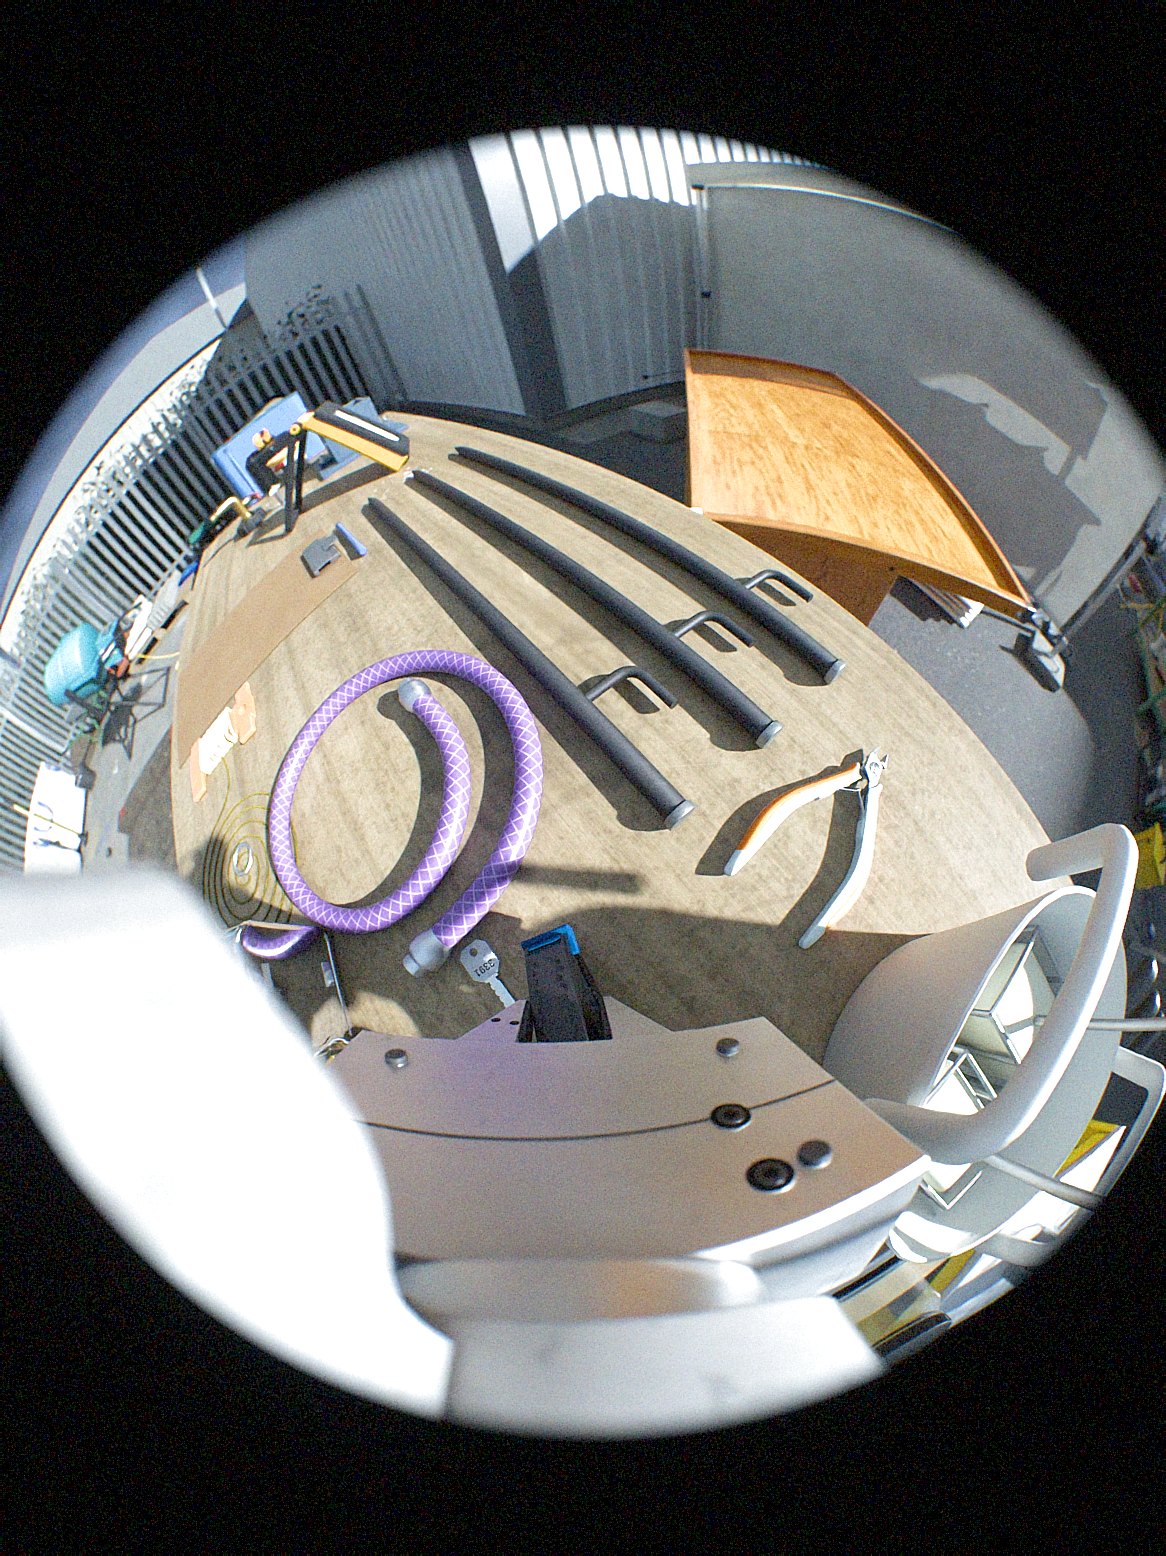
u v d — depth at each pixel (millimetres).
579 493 319
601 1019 139
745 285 956
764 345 1337
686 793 225
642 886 211
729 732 235
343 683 271
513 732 234
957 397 732
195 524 2321
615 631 271
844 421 576
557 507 339
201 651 377
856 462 492
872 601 843
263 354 1314
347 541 387
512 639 260
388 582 333
